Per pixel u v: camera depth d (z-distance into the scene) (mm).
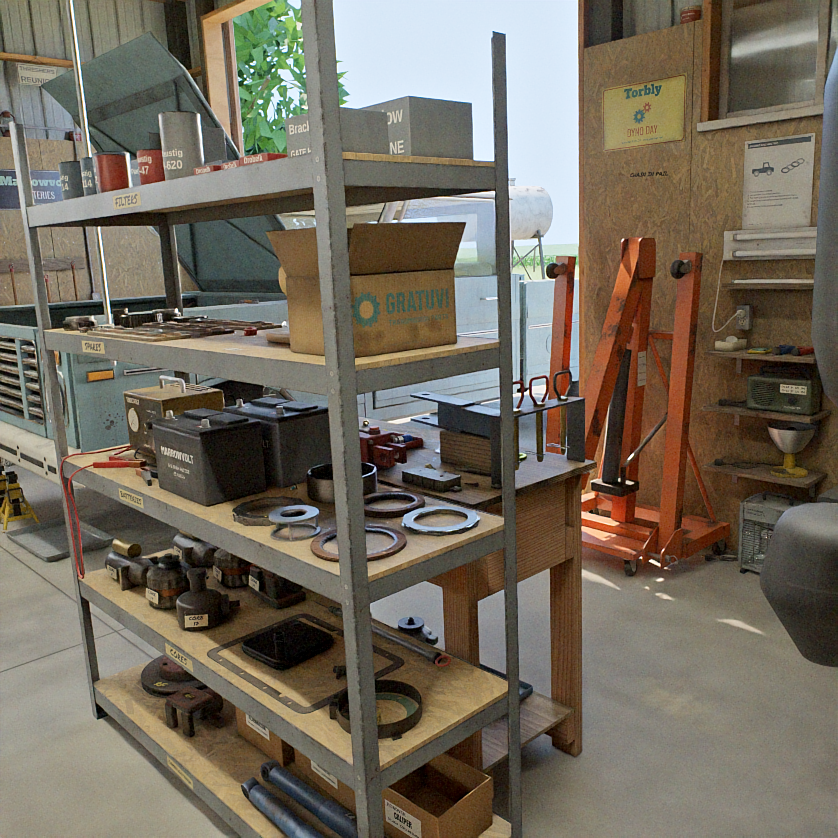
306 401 4397
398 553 1641
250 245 4820
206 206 2489
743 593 3489
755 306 3689
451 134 1627
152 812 2266
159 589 2352
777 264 3585
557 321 3968
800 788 2251
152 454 2474
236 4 6177
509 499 1784
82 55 6553
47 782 2417
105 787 2382
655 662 2952
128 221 2631
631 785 2293
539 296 5631
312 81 1333
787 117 3419
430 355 1572
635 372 3820
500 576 2080
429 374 1575
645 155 3952
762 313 3671
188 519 1964
